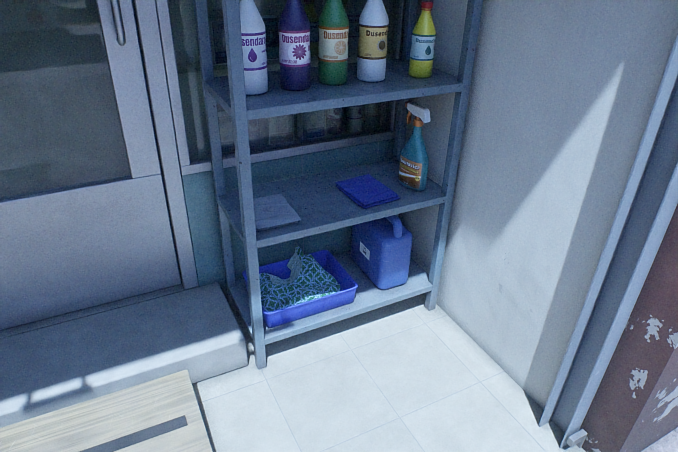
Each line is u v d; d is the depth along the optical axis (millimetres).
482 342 1654
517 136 1316
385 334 1716
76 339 1491
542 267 1338
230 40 1046
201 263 1690
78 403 1346
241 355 1540
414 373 1567
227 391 1489
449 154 1515
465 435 1375
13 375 1362
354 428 1388
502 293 1509
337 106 1242
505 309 1513
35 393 1312
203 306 1638
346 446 1339
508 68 1290
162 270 1668
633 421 1172
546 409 1360
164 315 1595
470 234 1588
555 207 1253
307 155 1677
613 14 1000
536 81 1218
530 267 1379
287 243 1818
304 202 1517
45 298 1524
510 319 1502
